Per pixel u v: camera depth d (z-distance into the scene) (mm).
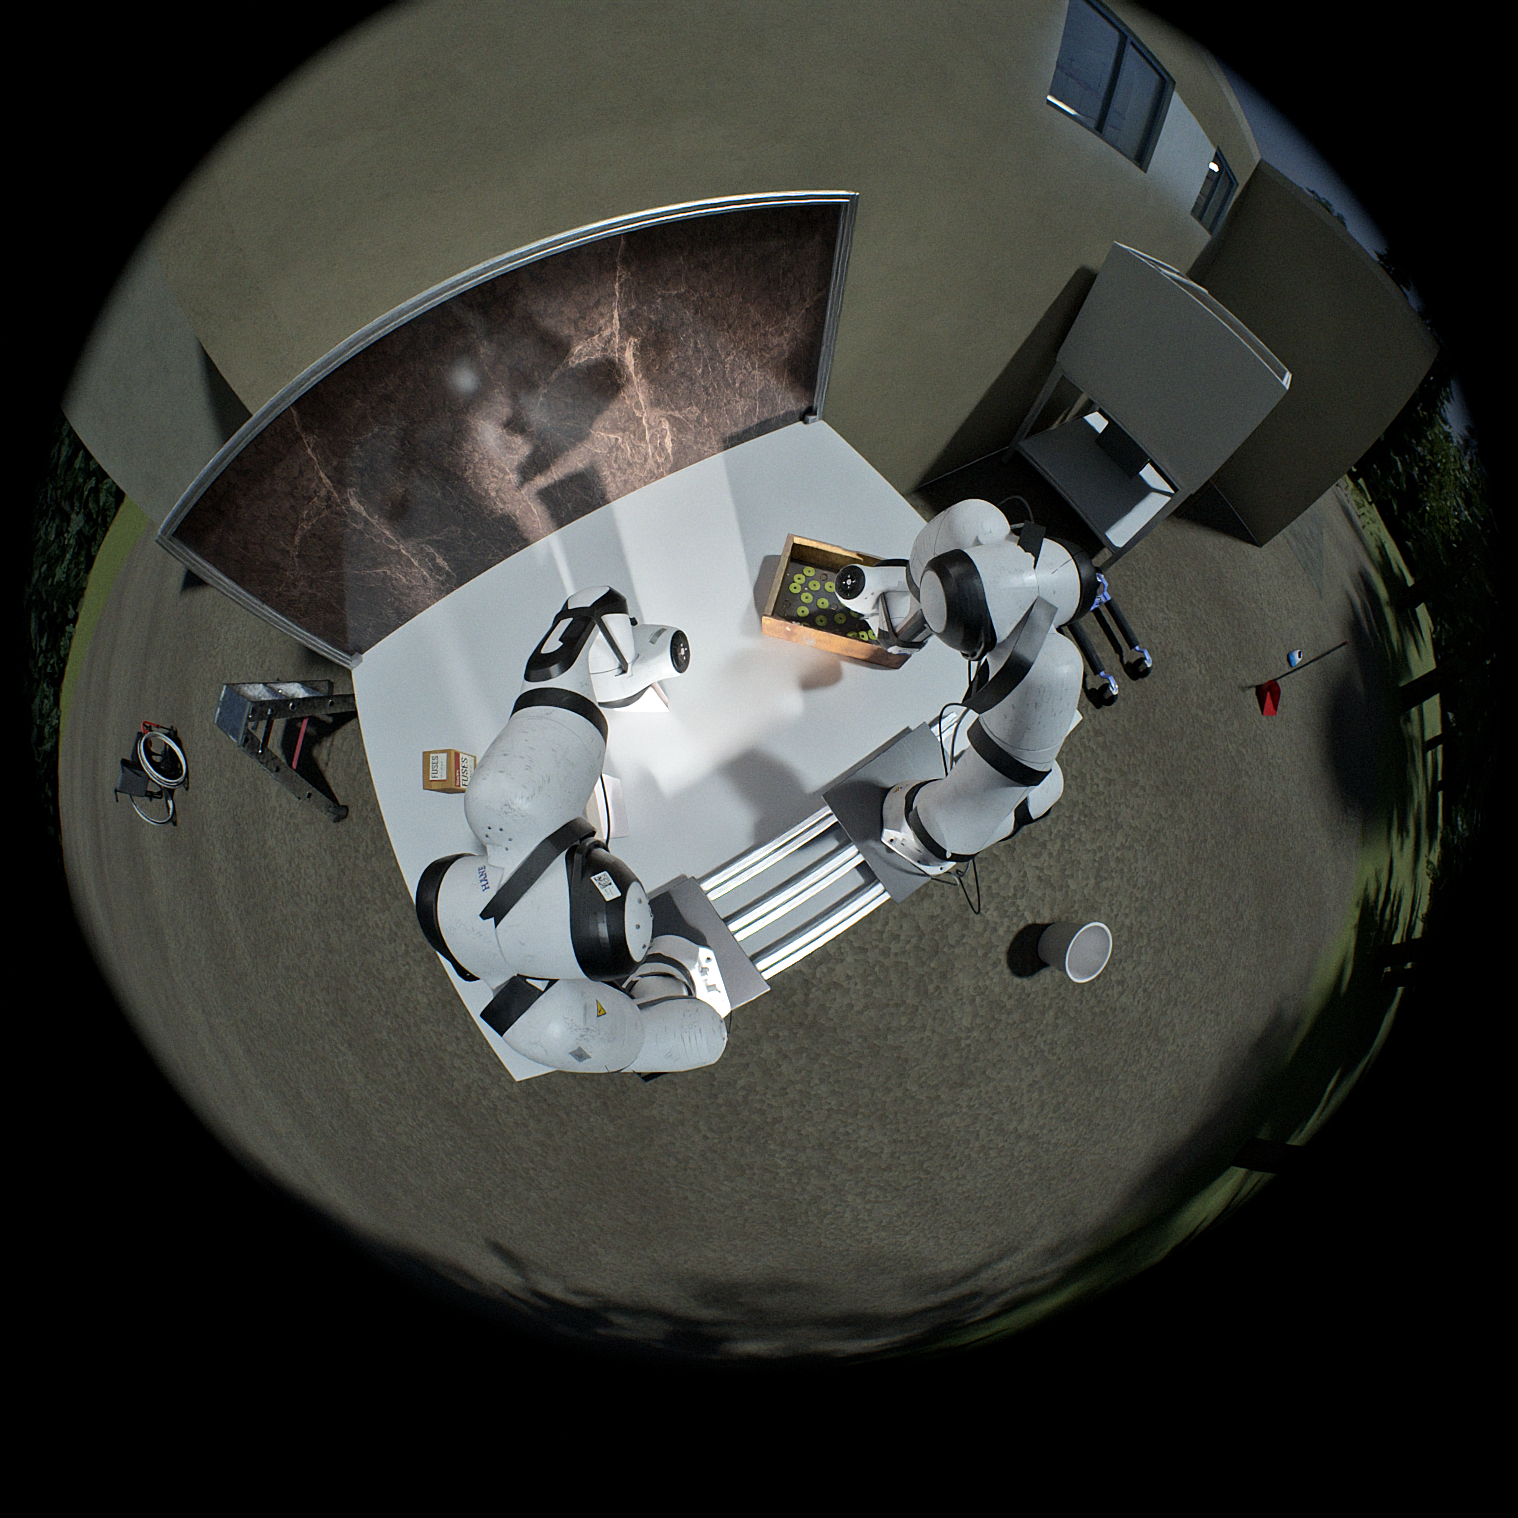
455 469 822
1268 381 808
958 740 989
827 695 1025
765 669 1046
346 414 538
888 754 928
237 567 526
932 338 1372
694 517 1215
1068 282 1345
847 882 860
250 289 212
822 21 246
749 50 307
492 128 288
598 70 268
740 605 1110
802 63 356
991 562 409
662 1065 381
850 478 1294
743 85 390
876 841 854
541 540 1176
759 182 630
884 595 826
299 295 307
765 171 607
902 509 1254
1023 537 431
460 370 647
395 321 463
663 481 1267
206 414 1113
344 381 486
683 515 1217
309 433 500
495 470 899
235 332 243
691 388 1045
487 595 1102
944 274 1095
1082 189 818
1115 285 1223
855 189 717
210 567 453
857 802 886
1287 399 1644
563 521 1178
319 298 344
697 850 880
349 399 521
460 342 599
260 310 260
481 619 1073
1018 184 784
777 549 1179
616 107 359
